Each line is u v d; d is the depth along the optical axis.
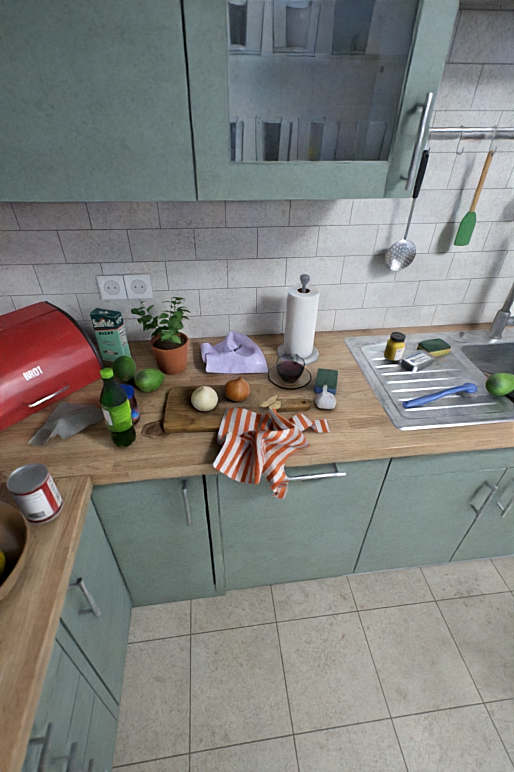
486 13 0.993
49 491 0.810
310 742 1.258
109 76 0.715
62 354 1.137
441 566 1.720
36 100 0.723
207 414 1.089
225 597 1.598
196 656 1.435
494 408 1.167
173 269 1.279
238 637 1.485
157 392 1.190
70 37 0.679
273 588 1.629
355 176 0.872
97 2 0.658
